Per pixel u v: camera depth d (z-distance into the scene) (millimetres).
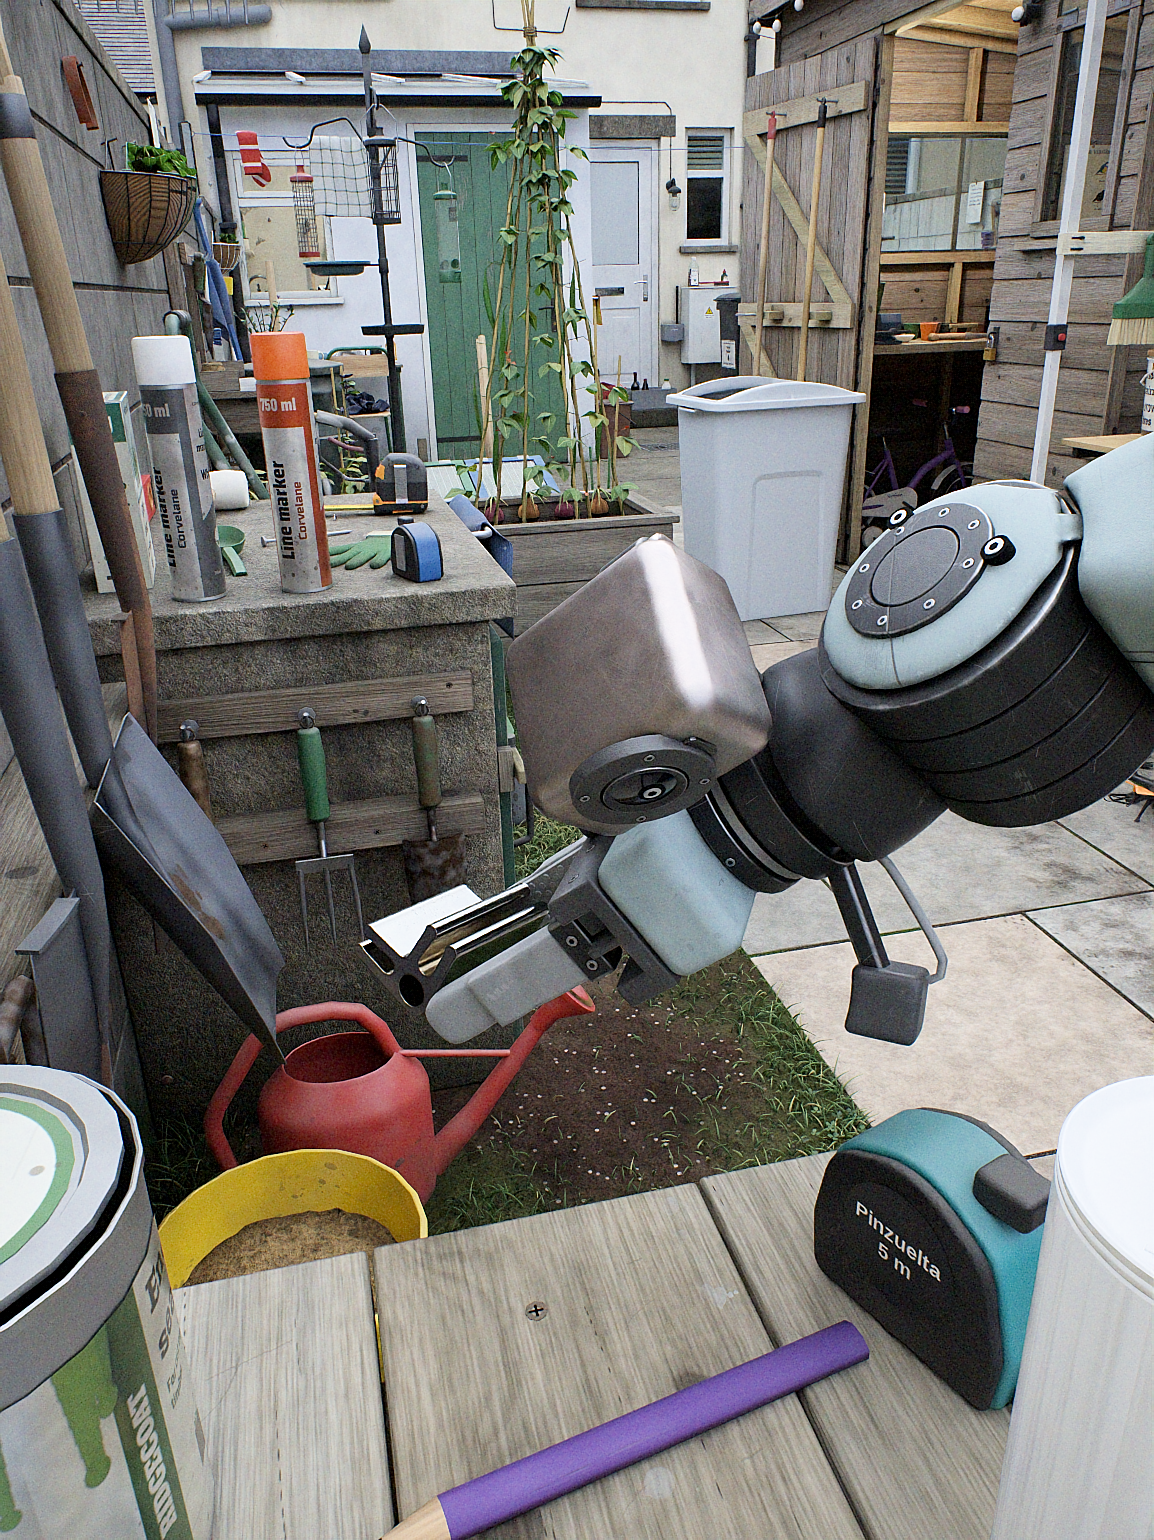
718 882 365
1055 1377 163
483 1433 341
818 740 343
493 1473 322
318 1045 1457
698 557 4053
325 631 1385
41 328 1501
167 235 2353
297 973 1566
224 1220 1237
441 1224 1455
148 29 8109
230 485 1937
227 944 1154
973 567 310
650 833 356
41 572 945
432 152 6965
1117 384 3083
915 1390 350
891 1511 316
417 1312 382
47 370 1507
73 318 1088
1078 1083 1673
